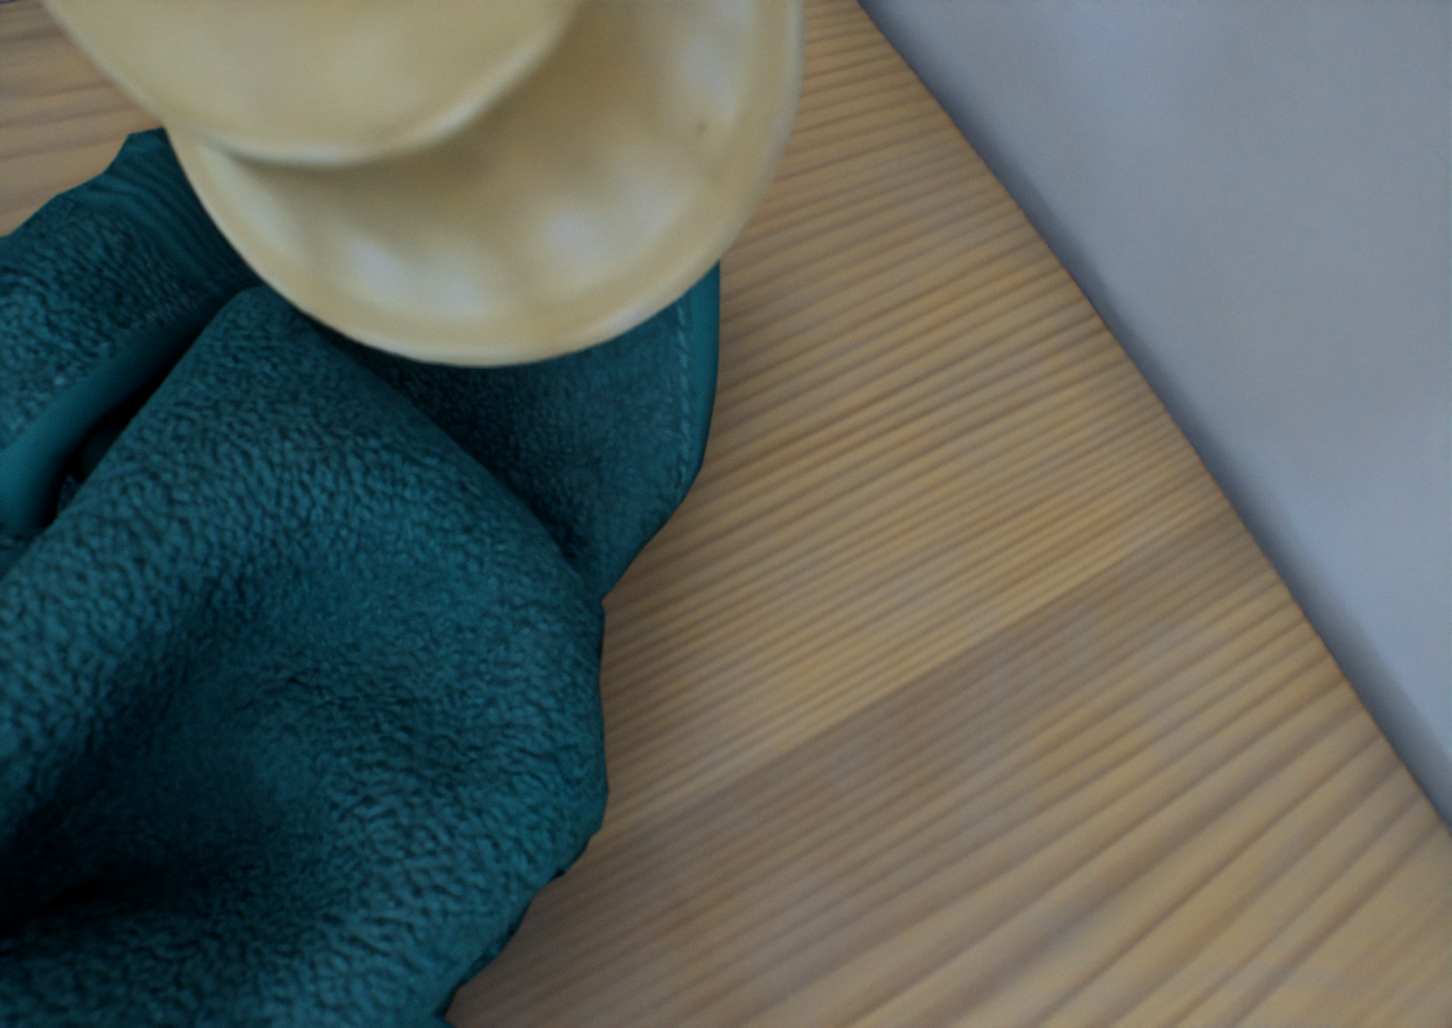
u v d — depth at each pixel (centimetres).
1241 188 19.9
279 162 6.2
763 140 10.5
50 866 13.6
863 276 23.3
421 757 12.9
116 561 11.4
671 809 17.8
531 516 15.4
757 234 23.3
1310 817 19.5
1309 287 19.4
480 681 13.7
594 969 16.5
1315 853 19.2
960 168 25.2
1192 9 19.0
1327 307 19.2
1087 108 23.0
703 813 17.9
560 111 7.3
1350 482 20.5
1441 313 16.9
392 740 13.1
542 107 6.9
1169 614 20.9
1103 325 23.8
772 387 21.7
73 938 11.8
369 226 8.4
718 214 10.7
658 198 9.9
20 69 22.2
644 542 18.7
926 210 24.4
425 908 11.4
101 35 5.6
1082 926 18.0
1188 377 24.0
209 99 5.8
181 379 13.5
